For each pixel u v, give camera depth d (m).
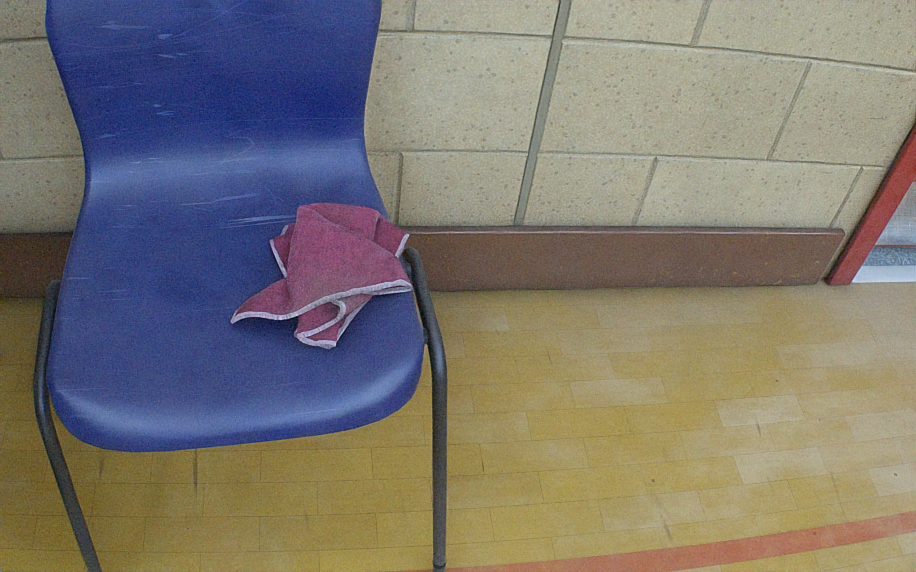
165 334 0.852
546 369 1.446
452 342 1.468
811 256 1.593
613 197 1.438
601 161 1.371
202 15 0.912
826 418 1.423
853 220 1.553
